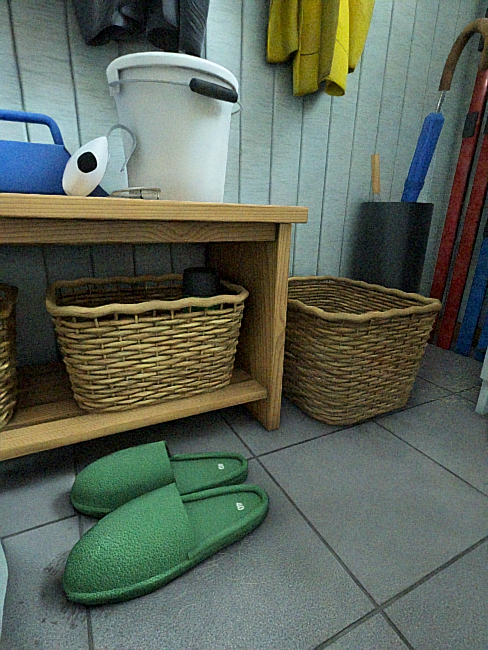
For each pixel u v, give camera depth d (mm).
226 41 830
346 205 1126
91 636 378
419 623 398
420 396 913
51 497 558
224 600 416
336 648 373
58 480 593
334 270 1173
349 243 1171
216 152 614
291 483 602
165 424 760
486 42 706
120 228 513
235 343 709
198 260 946
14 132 698
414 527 523
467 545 496
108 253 838
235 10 821
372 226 1017
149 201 493
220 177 643
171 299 859
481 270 1129
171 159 580
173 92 545
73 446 682
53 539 487
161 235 542
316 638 381
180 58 524
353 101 1031
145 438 711
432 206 990
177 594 421
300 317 759
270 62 887
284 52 867
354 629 391
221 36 822
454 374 1051
